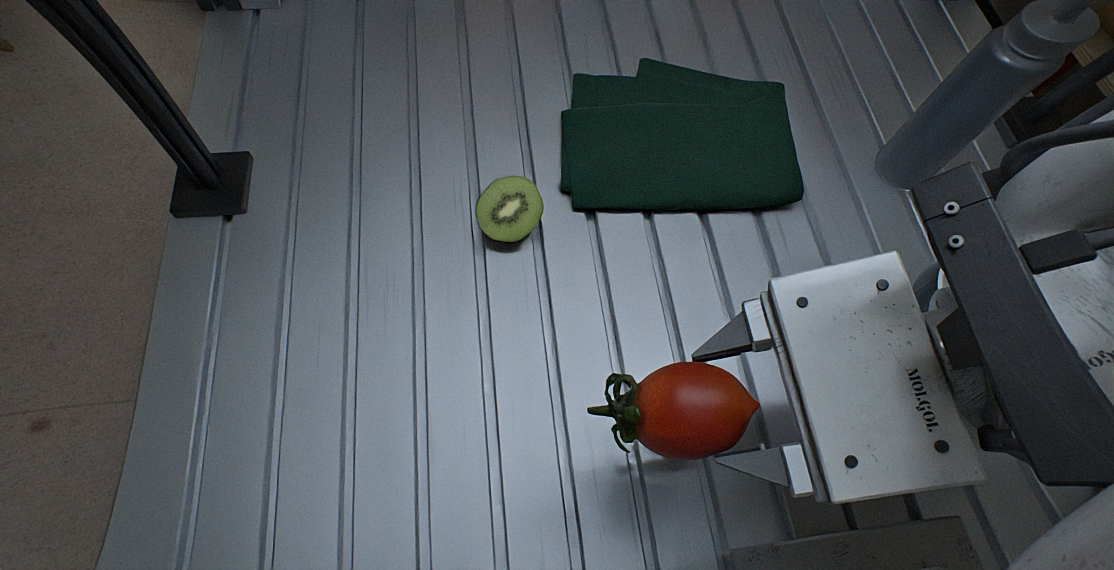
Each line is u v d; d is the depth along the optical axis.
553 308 0.498
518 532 0.421
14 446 1.246
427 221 0.523
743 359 0.499
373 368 0.462
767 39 0.663
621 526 0.428
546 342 0.496
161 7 1.800
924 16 0.707
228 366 0.453
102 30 0.360
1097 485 0.202
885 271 0.318
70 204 1.489
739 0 0.688
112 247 1.449
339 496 0.421
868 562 0.416
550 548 0.418
